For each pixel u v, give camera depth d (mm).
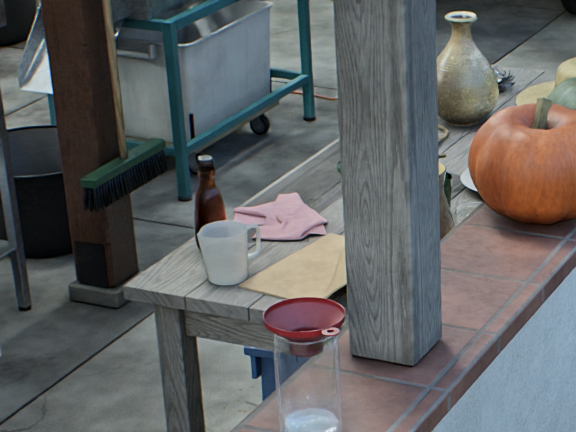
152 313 4909
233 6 6235
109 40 4605
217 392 4453
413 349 2419
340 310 2204
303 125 6456
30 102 6675
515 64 7227
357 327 2433
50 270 5170
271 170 5999
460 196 3744
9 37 7388
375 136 2284
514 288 2692
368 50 2231
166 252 5309
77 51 4587
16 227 4785
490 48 7447
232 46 5952
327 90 6862
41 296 4995
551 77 4569
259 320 3201
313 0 8171
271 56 7295
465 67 4088
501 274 2742
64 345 4698
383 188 2315
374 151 2295
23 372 4545
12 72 7039
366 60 2238
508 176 2839
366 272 2386
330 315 2209
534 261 2793
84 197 4649
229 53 5942
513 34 7659
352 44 2236
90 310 4910
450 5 8114
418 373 2417
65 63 4619
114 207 4834
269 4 6154
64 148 4747
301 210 3623
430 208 2386
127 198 4891
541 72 4609
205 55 5785
